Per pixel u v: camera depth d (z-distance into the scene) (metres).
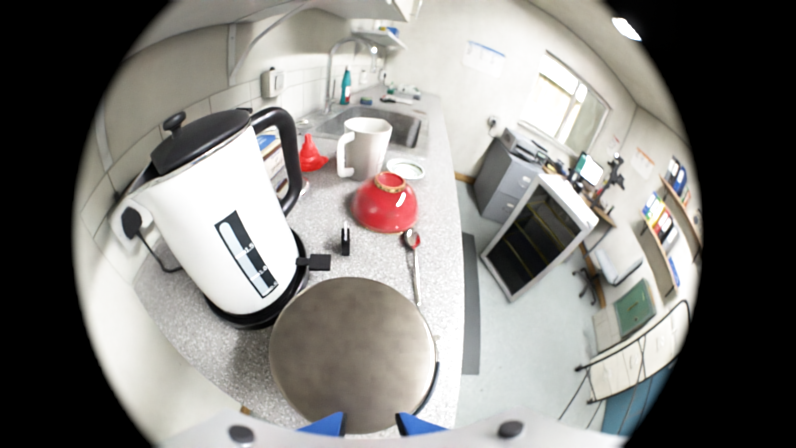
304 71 0.573
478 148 2.030
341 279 0.170
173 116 0.066
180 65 0.123
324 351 0.127
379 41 1.053
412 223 0.363
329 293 0.159
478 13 0.919
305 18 0.384
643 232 0.824
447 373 0.208
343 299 0.158
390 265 0.309
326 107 0.722
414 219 0.364
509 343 1.085
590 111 1.651
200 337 0.164
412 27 1.214
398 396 0.112
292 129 0.205
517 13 0.744
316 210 0.361
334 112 0.784
